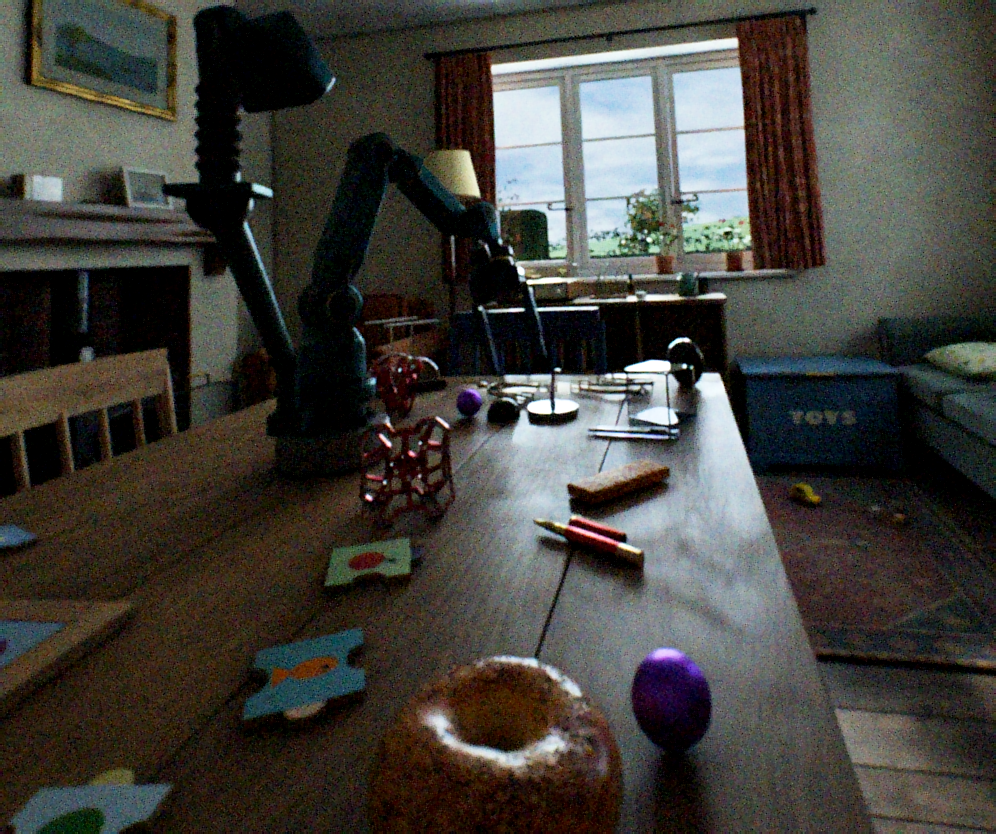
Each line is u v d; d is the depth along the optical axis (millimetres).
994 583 1812
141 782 325
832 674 1473
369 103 3797
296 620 467
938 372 2683
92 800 307
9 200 1864
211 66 479
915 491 2512
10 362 2302
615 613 456
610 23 3528
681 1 3455
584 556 544
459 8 3533
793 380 2825
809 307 3216
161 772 330
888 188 3178
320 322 830
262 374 2912
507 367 3155
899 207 3161
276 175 3893
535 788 257
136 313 2767
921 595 1769
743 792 302
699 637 423
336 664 403
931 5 3195
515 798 252
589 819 256
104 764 338
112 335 2722
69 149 2222
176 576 544
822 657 1530
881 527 2198
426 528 616
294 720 357
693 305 3301
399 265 3687
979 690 1399
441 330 3506
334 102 3846
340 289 846
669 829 284
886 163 3188
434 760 265
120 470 848
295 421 733
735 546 549
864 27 3253
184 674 411
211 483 777
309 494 725
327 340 829
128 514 689
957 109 3138
